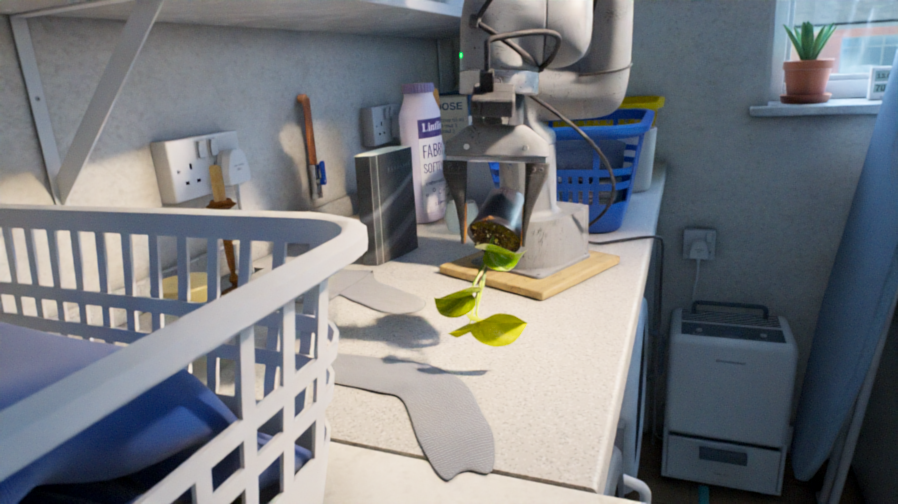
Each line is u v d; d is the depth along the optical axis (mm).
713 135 1657
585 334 663
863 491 1622
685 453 1669
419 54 1627
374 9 854
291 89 1110
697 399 1609
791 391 1516
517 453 466
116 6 642
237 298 267
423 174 1167
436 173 1190
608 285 803
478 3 540
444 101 1419
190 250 900
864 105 1479
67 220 516
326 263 324
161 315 490
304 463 390
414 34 1455
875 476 1536
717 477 1655
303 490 379
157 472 325
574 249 855
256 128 1025
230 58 957
